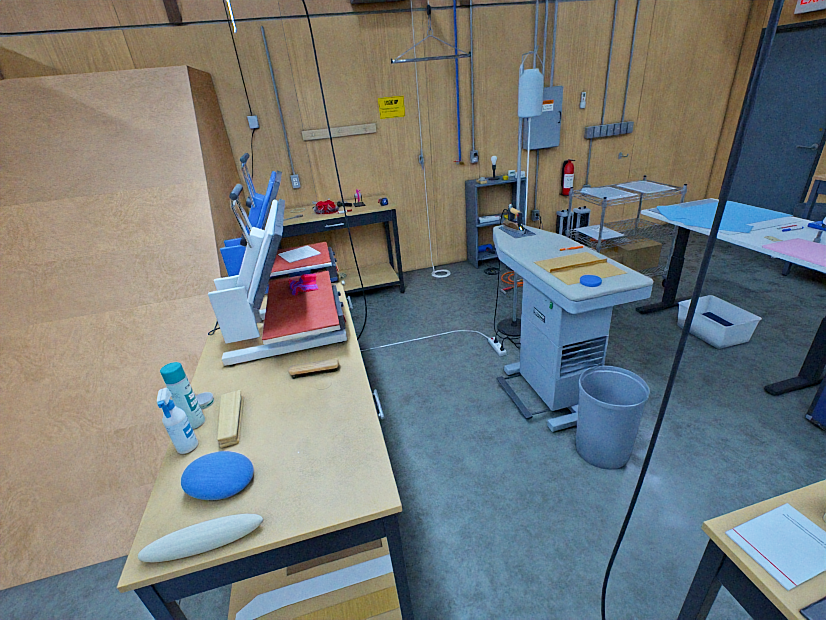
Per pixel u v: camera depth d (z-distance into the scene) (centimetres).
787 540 89.2
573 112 444.0
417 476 222.7
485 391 279.2
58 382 223.1
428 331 354.6
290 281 207.1
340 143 399.0
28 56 316.4
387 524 115.5
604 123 458.5
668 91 461.1
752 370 274.4
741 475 206.2
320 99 378.5
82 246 243.3
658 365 287.5
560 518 194.5
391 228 449.3
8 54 313.1
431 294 417.8
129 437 218.0
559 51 413.0
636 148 482.0
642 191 346.8
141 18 323.2
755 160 471.7
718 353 293.5
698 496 198.2
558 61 417.0
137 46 329.9
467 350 324.1
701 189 531.3
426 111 406.1
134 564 103.0
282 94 369.3
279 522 109.9
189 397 140.4
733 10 439.5
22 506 201.7
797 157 430.9
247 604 157.6
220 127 346.8
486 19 384.2
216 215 271.1
